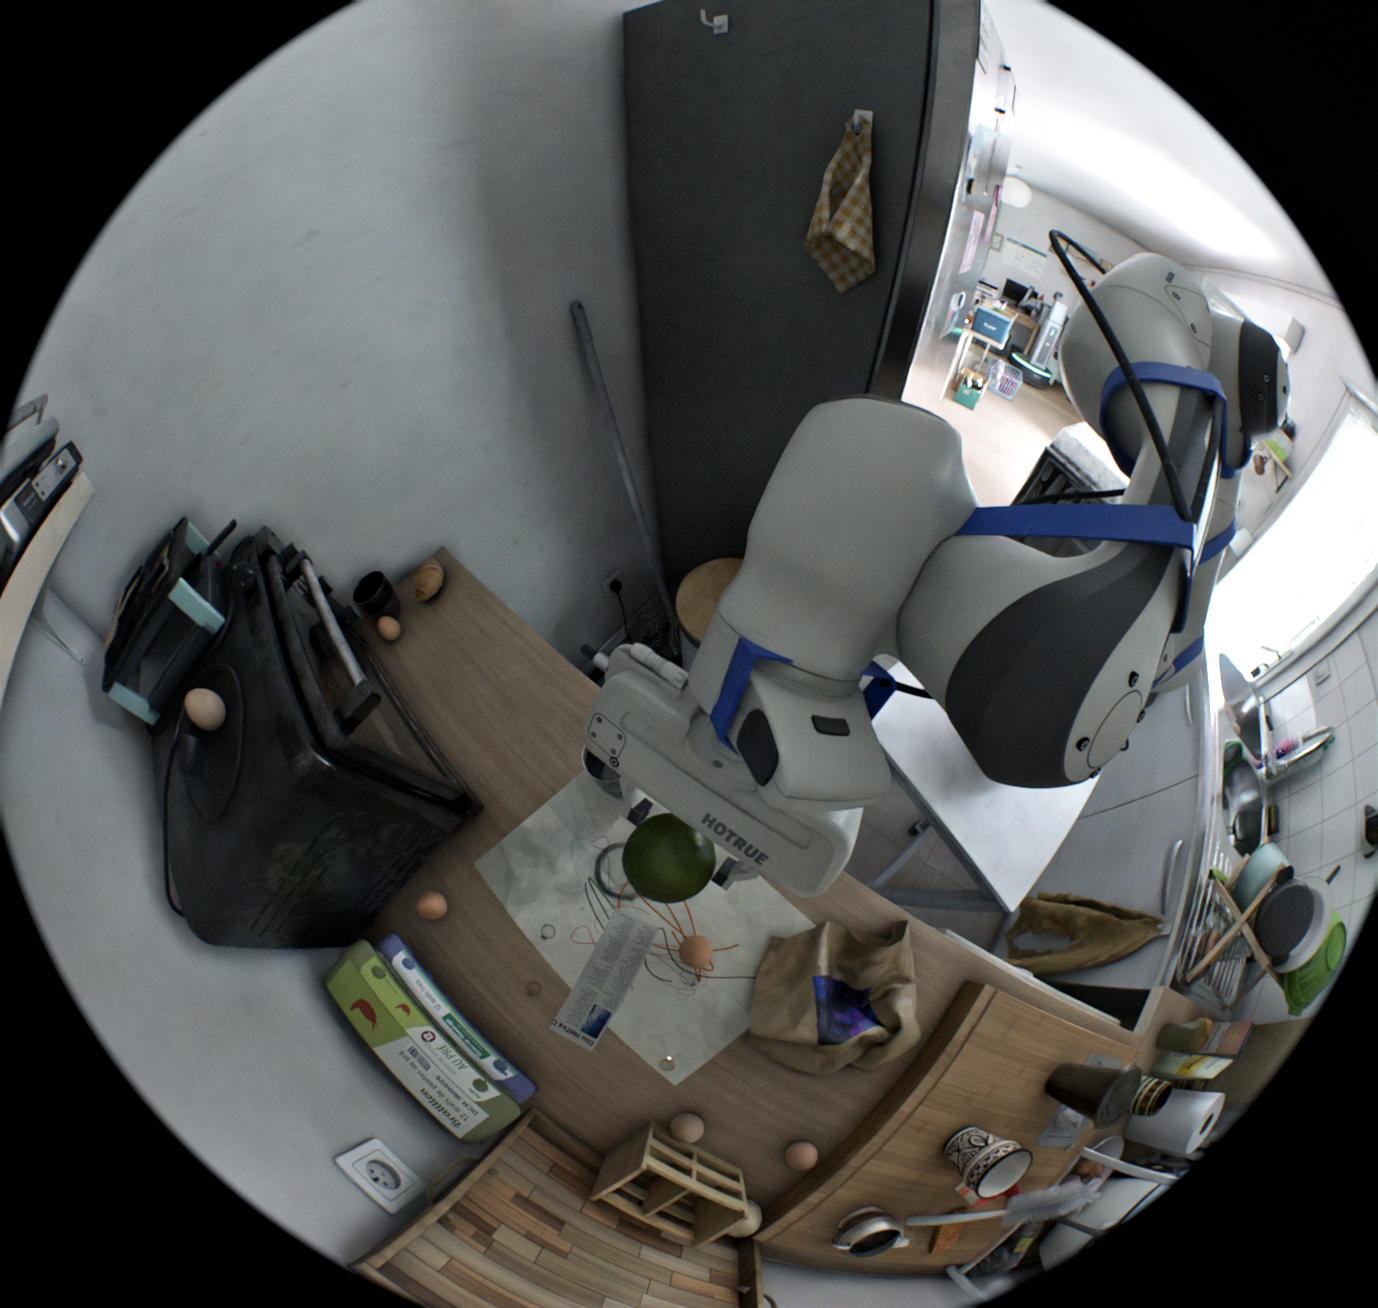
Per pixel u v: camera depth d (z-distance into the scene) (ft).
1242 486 2.973
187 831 0.618
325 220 0.770
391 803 1.139
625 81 1.037
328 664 1.202
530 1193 0.533
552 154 1.322
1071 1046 0.854
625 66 0.922
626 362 3.034
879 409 0.485
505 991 1.332
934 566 0.604
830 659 0.602
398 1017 0.899
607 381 3.017
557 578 3.984
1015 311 11.390
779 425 2.784
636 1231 0.489
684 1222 0.609
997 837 1.716
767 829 0.777
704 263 2.083
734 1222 0.501
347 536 1.991
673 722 0.827
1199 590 0.755
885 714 2.101
